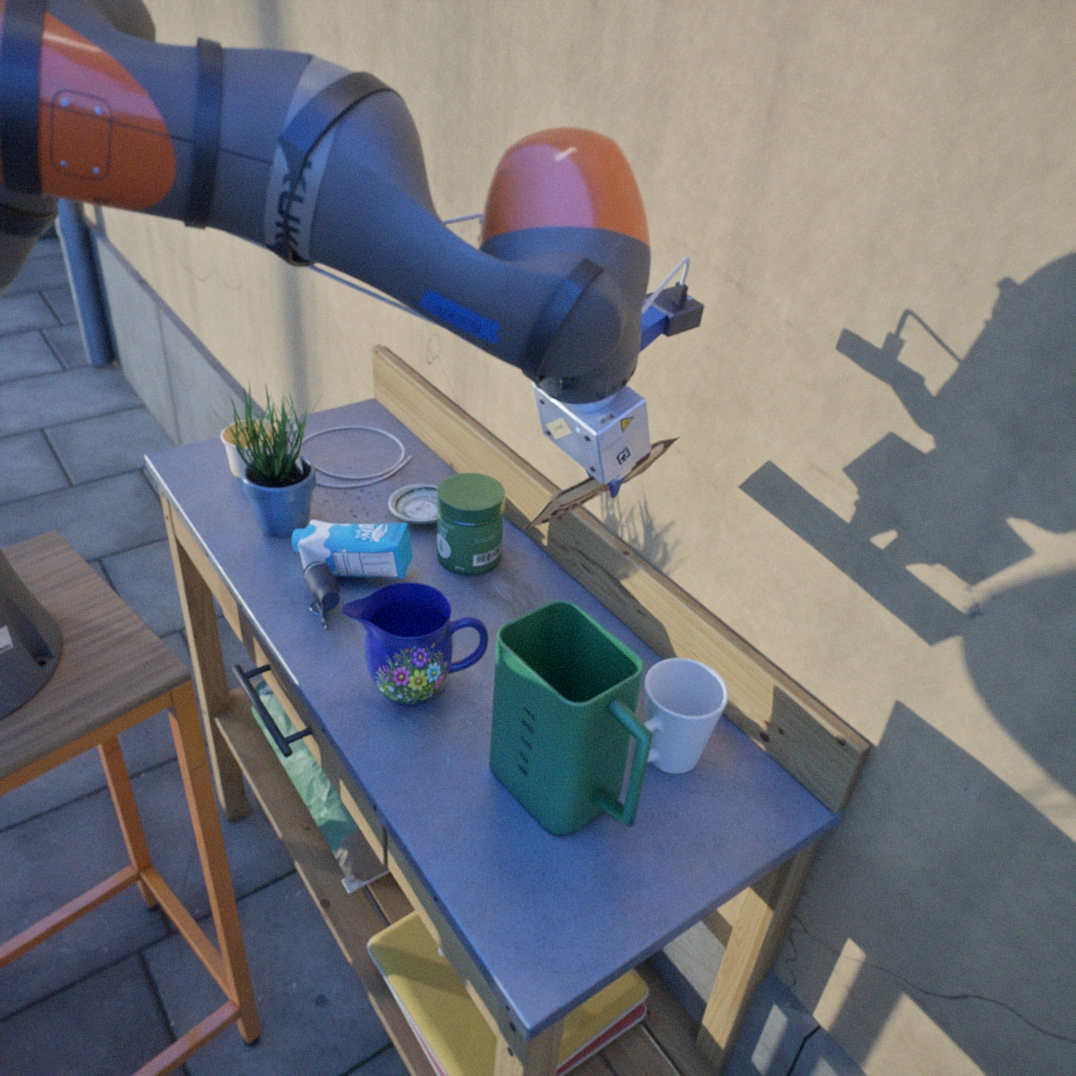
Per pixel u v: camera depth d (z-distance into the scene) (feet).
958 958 3.090
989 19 2.170
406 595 3.543
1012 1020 2.977
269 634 3.818
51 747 3.305
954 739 2.846
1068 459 2.314
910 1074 3.449
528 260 2.123
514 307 2.124
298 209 2.111
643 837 3.148
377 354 5.283
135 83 1.927
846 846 3.378
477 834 3.112
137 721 3.546
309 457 4.925
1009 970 2.929
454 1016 4.156
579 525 4.081
